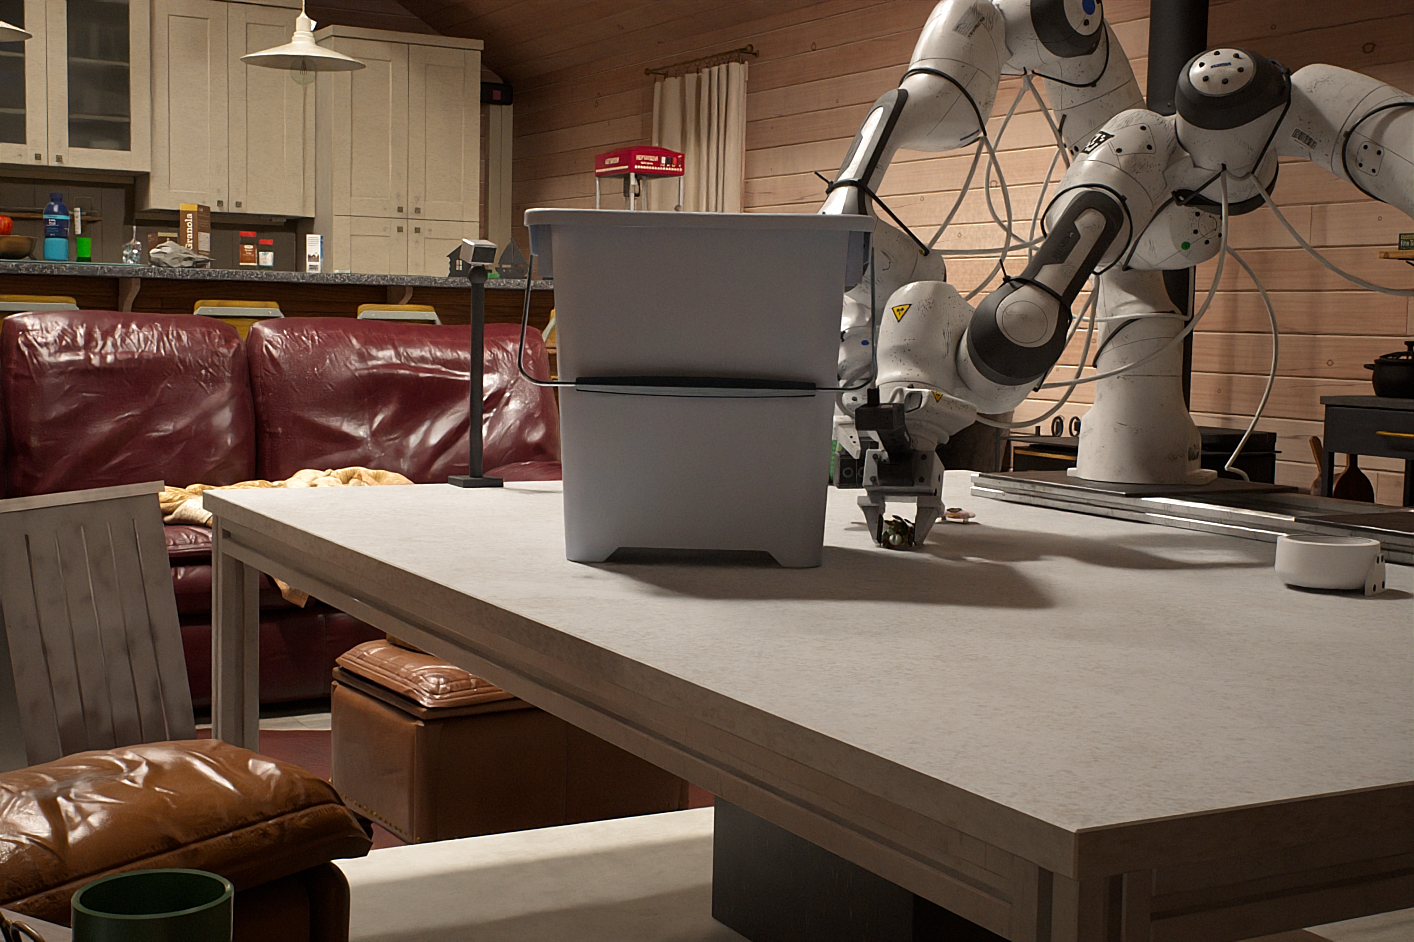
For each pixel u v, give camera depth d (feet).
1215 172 6.768
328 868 5.260
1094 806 3.002
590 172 29.792
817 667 4.143
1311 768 3.300
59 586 10.023
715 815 7.432
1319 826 3.119
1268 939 7.379
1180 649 4.482
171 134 28.734
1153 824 2.936
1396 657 4.444
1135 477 7.757
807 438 5.715
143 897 3.281
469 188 30.258
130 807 4.709
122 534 10.559
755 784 3.815
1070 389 6.703
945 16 7.136
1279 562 5.585
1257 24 17.160
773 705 3.726
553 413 17.339
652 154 22.773
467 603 5.133
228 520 7.588
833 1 23.406
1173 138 6.803
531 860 8.202
